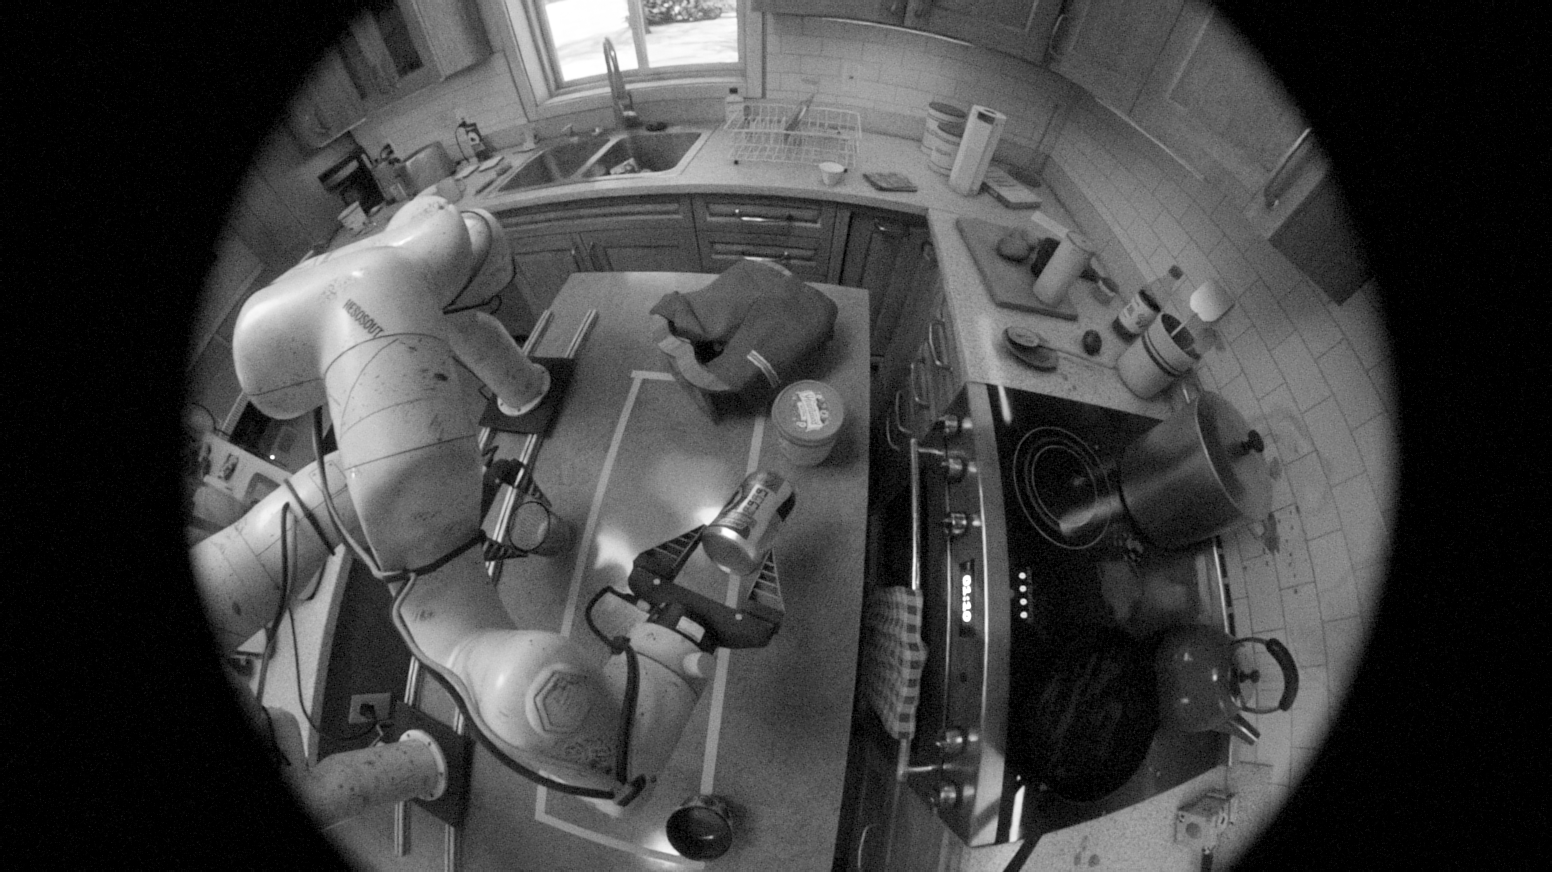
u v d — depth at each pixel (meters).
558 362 0.695
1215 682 0.304
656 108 1.164
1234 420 0.393
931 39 0.851
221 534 0.094
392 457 0.127
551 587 0.529
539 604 0.514
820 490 0.627
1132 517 0.535
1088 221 0.956
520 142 1.225
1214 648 0.335
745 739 0.450
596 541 0.569
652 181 0.962
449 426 0.157
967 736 0.423
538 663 0.145
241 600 0.092
